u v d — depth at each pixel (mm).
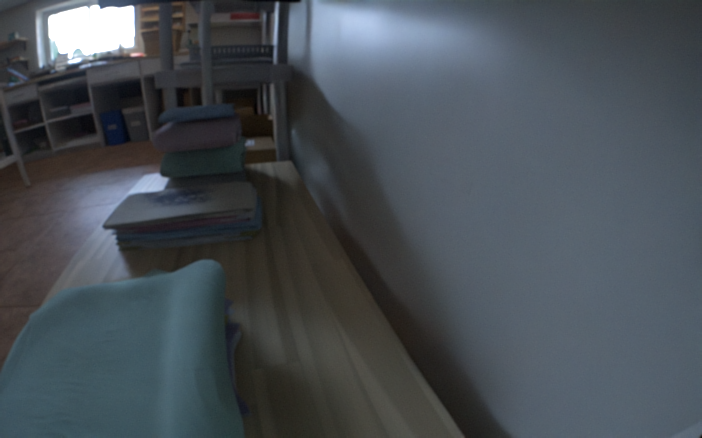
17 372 84
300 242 373
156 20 1982
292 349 215
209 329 147
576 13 85
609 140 93
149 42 1721
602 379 95
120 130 2025
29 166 1534
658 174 74
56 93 1681
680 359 58
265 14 1061
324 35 471
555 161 125
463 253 212
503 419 165
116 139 2053
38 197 958
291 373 193
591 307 109
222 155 454
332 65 452
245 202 365
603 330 101
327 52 468
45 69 1618
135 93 2324
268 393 173
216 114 436
